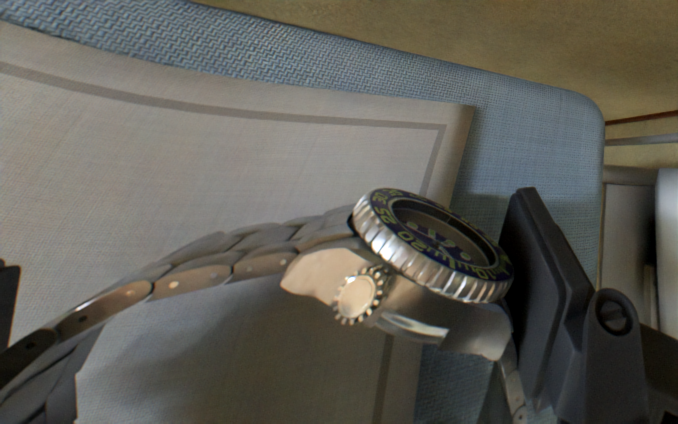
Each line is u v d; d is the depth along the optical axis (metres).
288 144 0.082
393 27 0.241
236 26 0.085
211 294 0.067
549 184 0.122
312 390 0.071
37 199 0.059
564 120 0.136
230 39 0.083
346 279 0.052
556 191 0.123
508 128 0.120
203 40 0.080
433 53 0.293
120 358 0.059
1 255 0.055
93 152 0.064
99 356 0.058
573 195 0.127
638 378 0.054
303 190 0.081
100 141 0.065
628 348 0.059
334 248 0.056
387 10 0.213
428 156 0.100
